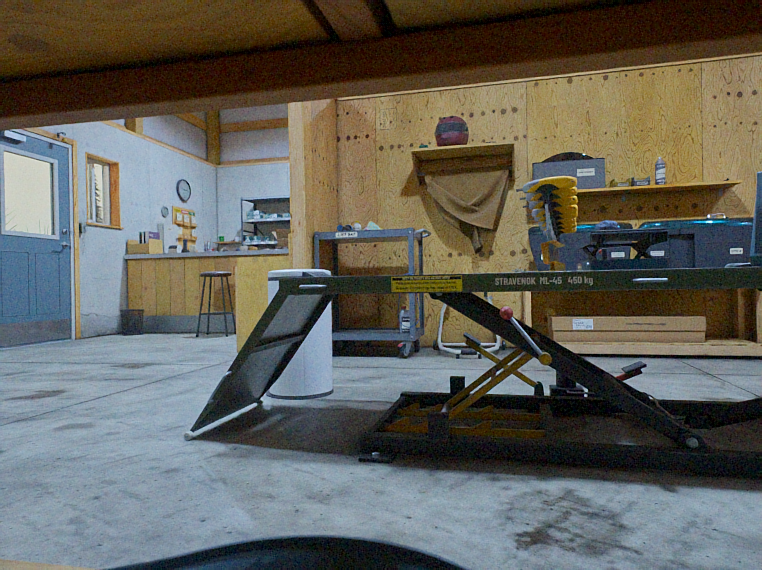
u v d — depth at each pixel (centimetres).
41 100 55.7
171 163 735.4
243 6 43.3
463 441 154.6
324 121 420.6
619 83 400.5
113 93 53.7
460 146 393.6
